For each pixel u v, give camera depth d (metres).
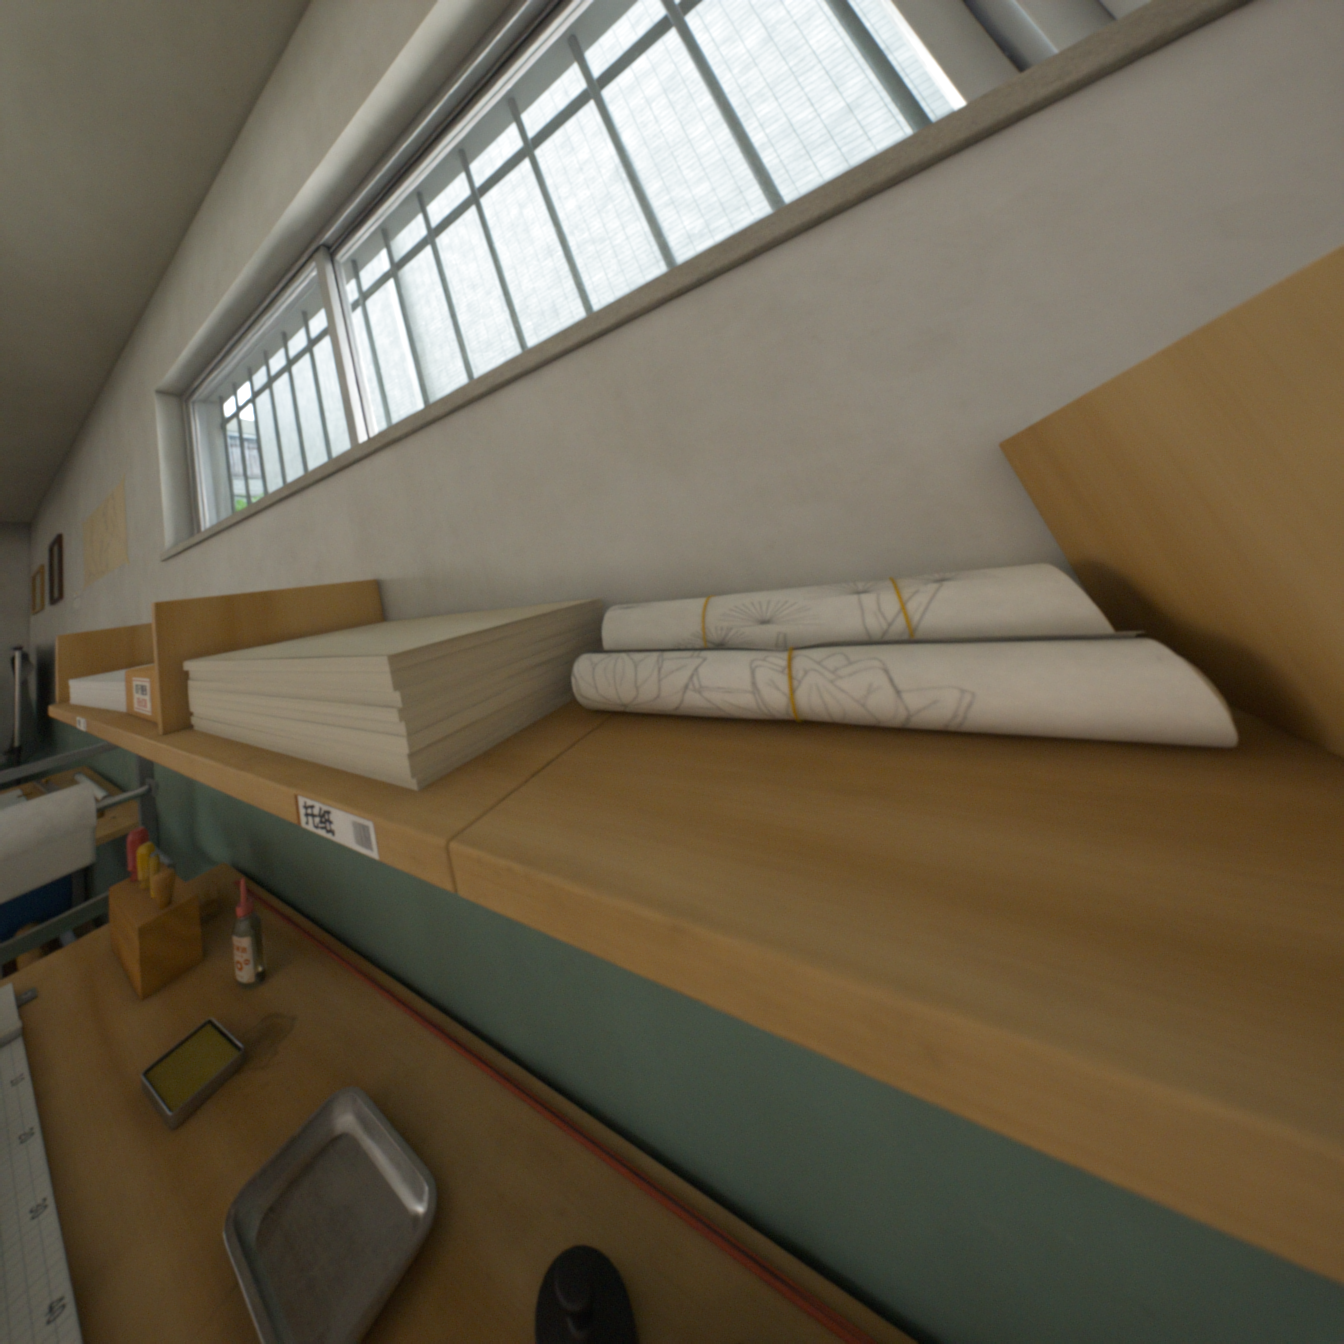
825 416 0.310
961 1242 0.256
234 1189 0.378
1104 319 0.235
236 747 0.319
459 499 0.534
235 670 0.332
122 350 1.712
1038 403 0.249
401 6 0.641
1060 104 0.247
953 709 0.165
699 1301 0.284
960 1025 0.076
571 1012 0.416
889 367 0.289
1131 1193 0.220
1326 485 0.096
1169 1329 0.212
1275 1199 0.058
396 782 0.210
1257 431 0.106
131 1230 0.362
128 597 1.533
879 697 0.178
